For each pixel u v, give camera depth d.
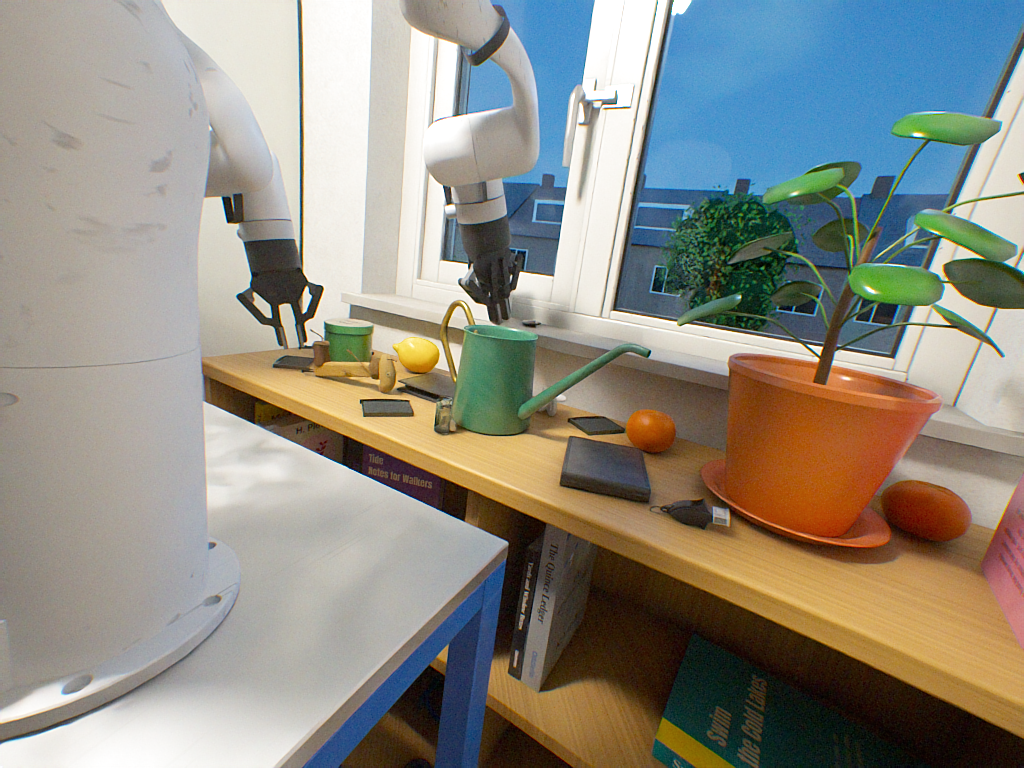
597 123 0.781
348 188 0.943
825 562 0.396
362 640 0.258
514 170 0.552
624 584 0.734
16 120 0.157
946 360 0.594
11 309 0.172
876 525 0.442
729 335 0.721
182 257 0.212
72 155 0.168
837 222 0.491
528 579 0.537
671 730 0.512
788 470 0.410
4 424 0.180
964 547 0.460
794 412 0.393
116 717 0.209
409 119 0.960
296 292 0.738
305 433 0.788
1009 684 0.299
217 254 0.886
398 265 1.038
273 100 0.912
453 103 0.922
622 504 0.448
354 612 0.277
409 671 0.277
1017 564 0.369
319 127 0.958
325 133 0.952
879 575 0.390
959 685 0.300
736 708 0.551
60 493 0.194
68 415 0.188
